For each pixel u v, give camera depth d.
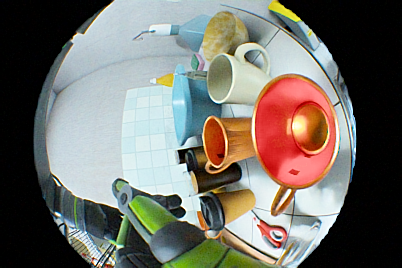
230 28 0.142
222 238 0.337
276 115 0.092
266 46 0.105
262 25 0.078
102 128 0.407
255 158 0.204
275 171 0.070
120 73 0.513
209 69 0.156
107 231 0.074
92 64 0.385
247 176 0.230
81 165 0.317
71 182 0.255
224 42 0.189
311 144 0.080
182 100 0.465
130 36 0.360
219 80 0.173
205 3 0.209
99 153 0.373
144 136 0.458
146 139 0.457
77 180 0.282
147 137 0.460
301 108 0.090
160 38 0.473
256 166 0.201
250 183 0.219
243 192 0.207
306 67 0.054
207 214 0.203
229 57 0.100
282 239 0.080
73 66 0.231
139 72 0.548
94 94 0.428
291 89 0.058
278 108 0.086
